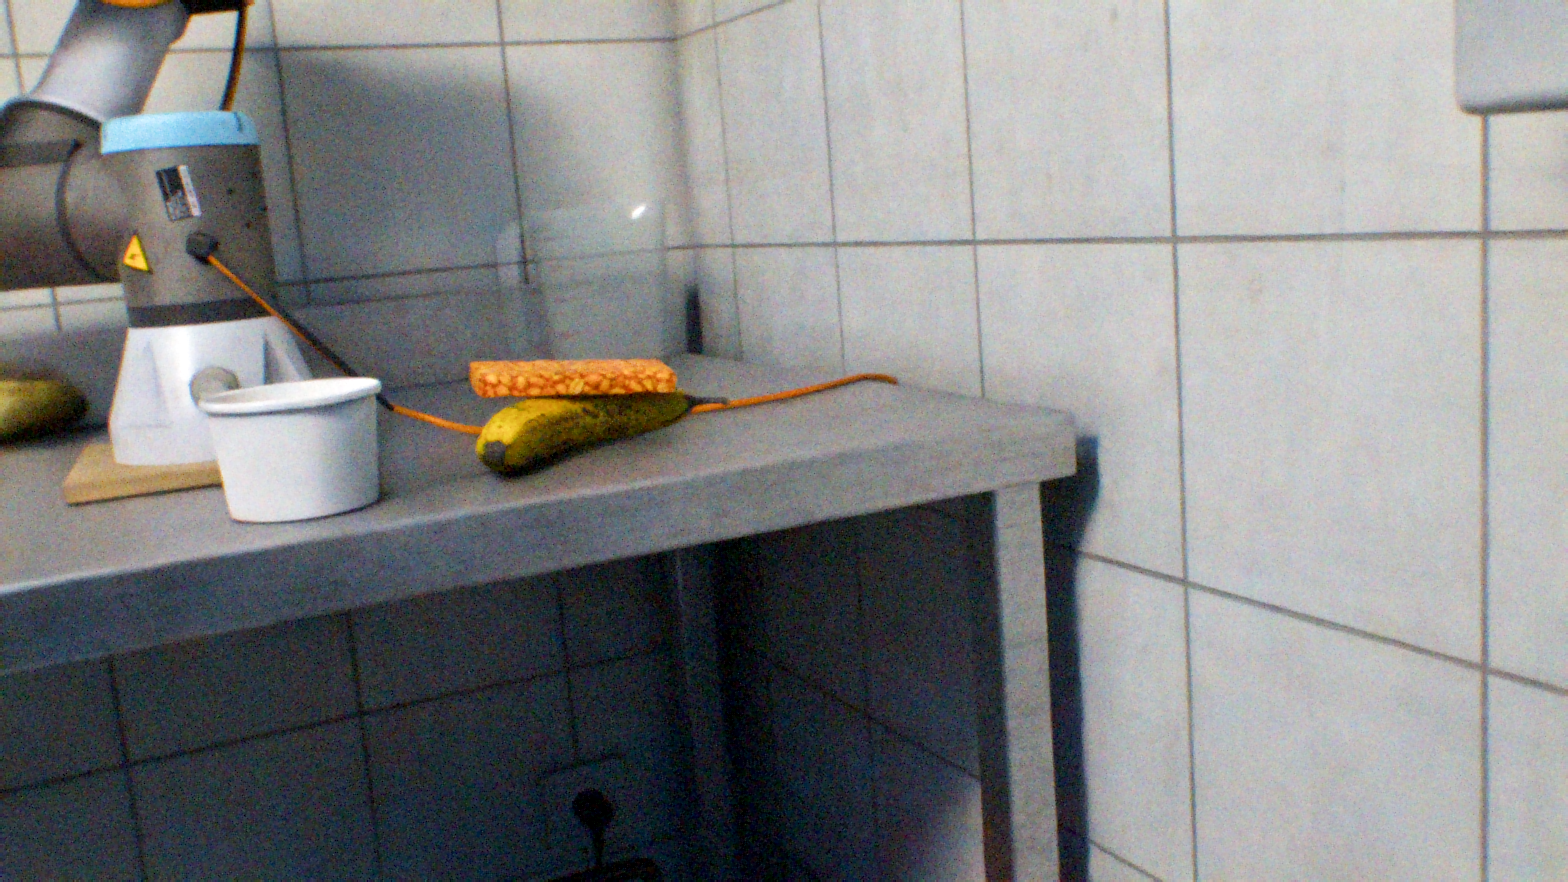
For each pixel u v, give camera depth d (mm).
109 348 1189
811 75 1173
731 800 1446
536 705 1422
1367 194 696
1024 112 928
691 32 1371
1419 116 664
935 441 838
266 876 1325
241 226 884
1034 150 924
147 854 1277
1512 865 675
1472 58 527
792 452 813
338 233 1291
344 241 1294
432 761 1382
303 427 716
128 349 887
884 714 1213
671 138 1420
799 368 1265
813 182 1195
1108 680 931
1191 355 820
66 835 1247
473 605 1383
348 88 1282
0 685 1211
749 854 1529
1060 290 920
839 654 1273
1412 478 695
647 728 1478
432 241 1329
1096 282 887
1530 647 650
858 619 1231
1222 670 834
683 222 1435
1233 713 830
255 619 682
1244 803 833
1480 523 665
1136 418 871
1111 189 862
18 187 891
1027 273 949
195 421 863
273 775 1318
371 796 1360
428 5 1304
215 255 860
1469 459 665
